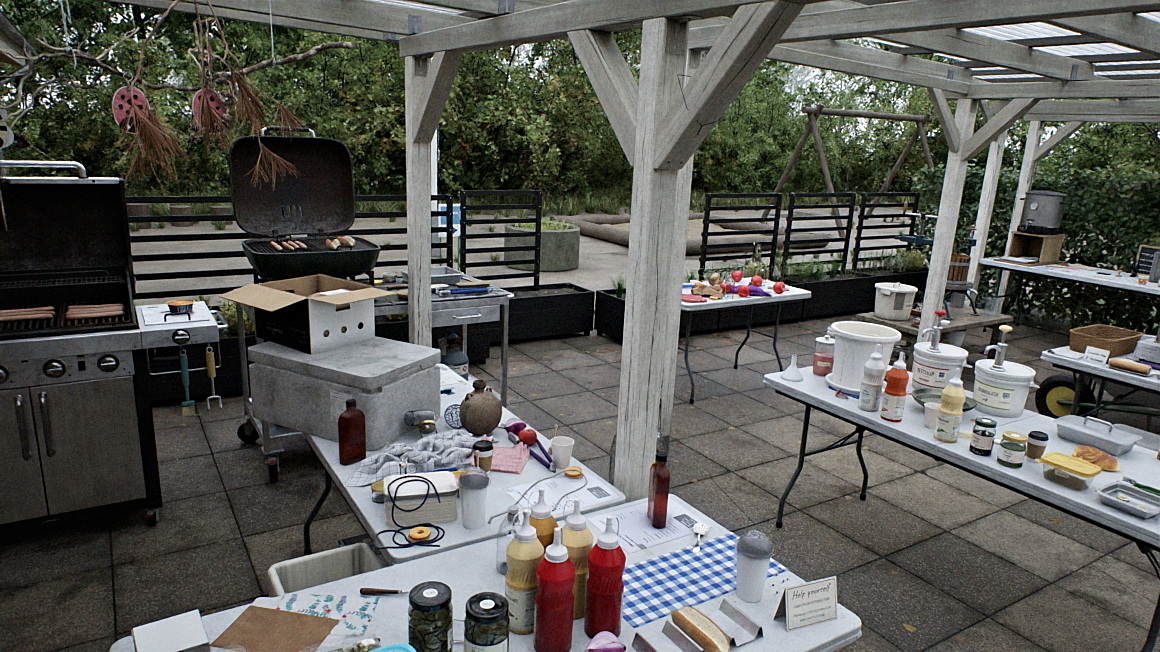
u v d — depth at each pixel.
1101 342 4.180
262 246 3.943
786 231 8.006
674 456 4.456
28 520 3.184
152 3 3.375
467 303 4.242
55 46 14.405
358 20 3.493
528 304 6.527
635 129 2.196
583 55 2.383
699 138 2.070
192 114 14.886
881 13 2.823
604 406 5.201
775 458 4.493
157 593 2.968
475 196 17.433
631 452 2.380
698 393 5.560
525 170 17.289
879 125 22.975
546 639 1.602
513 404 5.164
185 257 5.050
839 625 1.771
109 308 3.318
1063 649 2.891
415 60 3.633
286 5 3.321
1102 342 4.175
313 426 2.673
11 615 2.800
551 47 18.771
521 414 4.991
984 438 2.761
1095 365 4.048
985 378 3.200
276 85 16.700
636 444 2.373
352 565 2.289
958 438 2.945
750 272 7.720
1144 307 7.480
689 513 2.258
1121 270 7.009
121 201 3.382
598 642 1.541
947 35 3.834
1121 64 5.879
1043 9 2.350
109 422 3.229
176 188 15.188
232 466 4.064
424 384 2.766
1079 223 7.728
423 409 2.785
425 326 4.007
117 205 3.599
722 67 1.871
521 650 1.635
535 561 1.644
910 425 3.055
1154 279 6.867
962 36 3.899
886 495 4.088
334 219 4.425
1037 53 4.287
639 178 2.200
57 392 3.101
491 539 2.069
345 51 16.197
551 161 17.164
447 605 1.534
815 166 23.174
